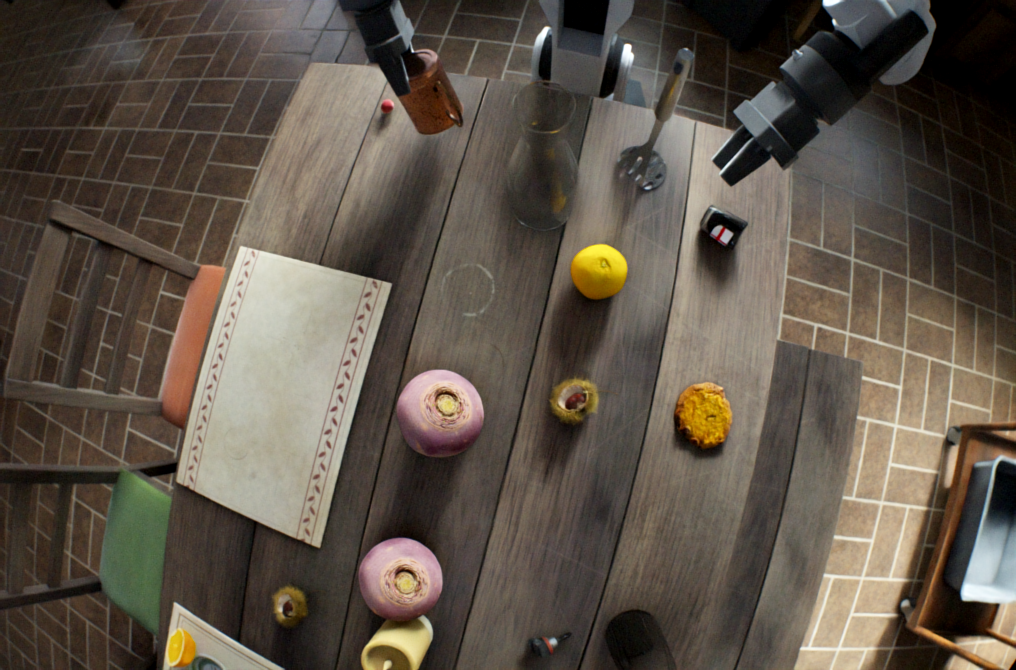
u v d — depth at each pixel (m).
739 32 1.537
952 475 1.305
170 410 1.038
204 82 1.764
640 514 0.671
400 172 0.782
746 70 1.609
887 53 0.353
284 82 1.721
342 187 0.785
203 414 0.730
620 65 0.885
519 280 0.739
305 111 0.818
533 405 0.707
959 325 1.393
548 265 0.740
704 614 0.636
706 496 0.668
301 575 0.682
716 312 0.712
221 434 0.722
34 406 1.572
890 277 1.444
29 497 0.761
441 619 0.661
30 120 1.877
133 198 1.690
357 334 0.735
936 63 1.585
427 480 0.698
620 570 0.658
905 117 1.545
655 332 0.713
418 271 0.751
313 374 0.729
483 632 0.654
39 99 1.900
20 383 0.655
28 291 0.658
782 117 0.450
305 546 0.690
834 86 0.411
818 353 0.989
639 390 0.701
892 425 1.360
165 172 1.696
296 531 0.690
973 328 1.386
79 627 1.395
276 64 1.743
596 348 0.715
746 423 0.682
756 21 1.423
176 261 1.021
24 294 0.653
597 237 0.742
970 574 1.117
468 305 0.737
